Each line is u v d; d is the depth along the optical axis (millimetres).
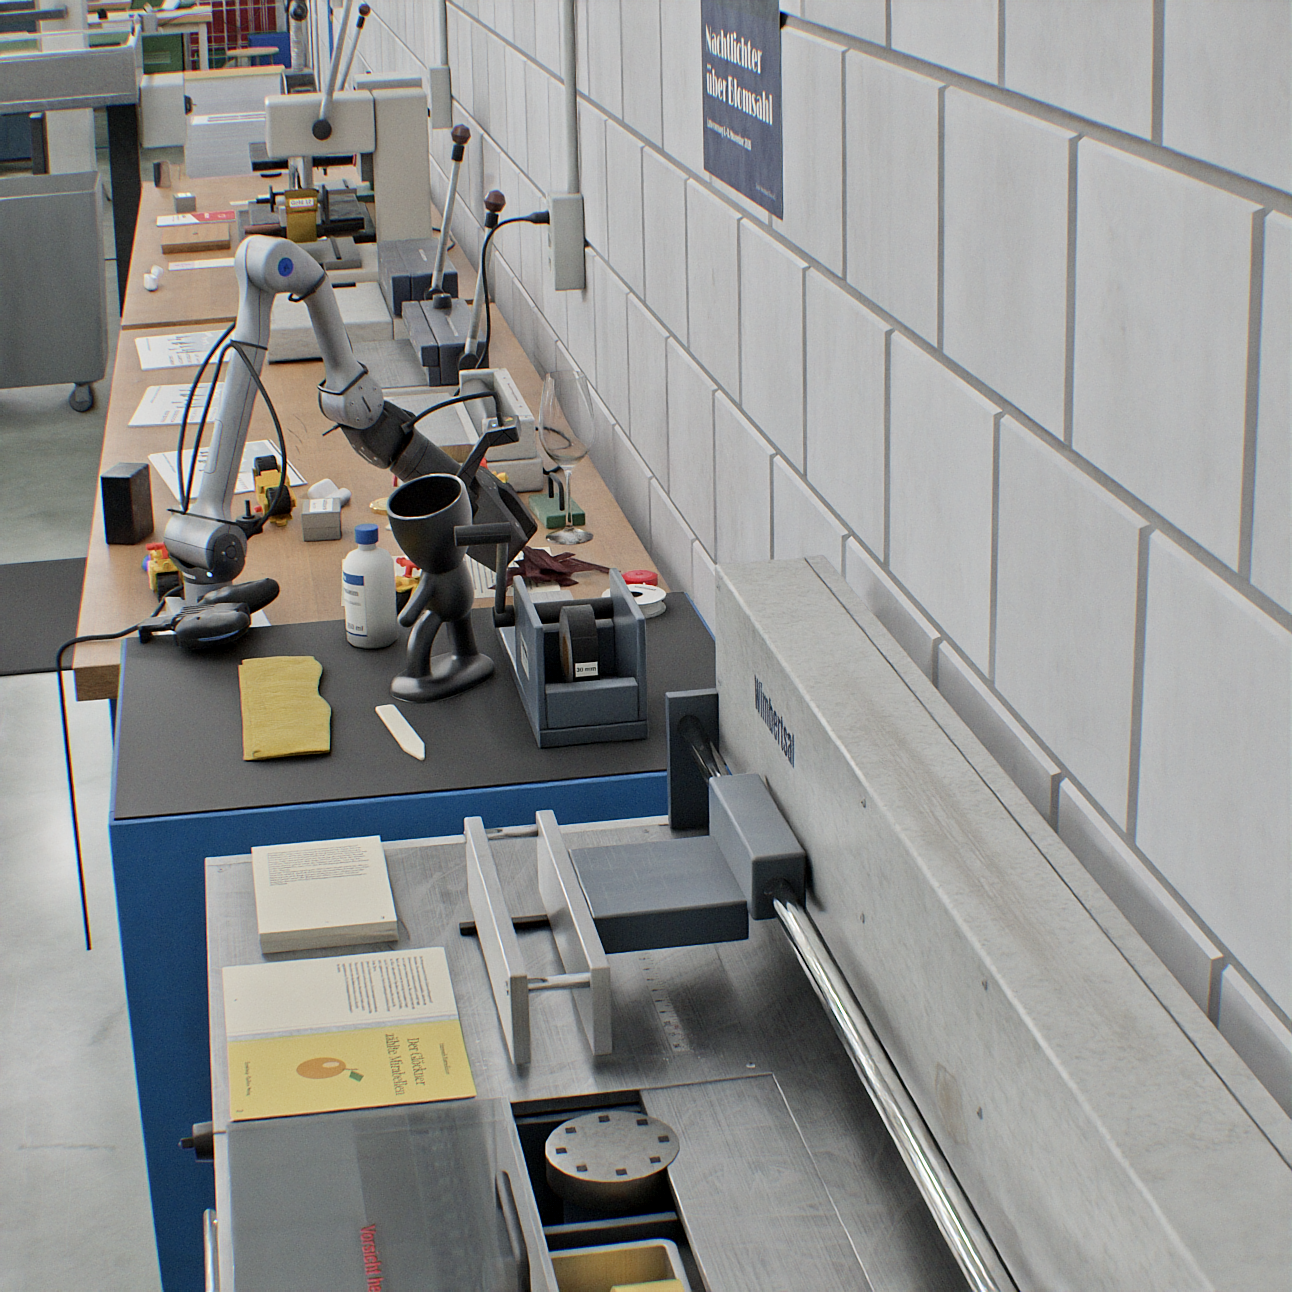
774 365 2677
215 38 18067
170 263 5695
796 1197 1758
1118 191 1603
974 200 1918
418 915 2217
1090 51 1629
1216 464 1479
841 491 2423
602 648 2725
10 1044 3932
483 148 5404
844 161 2318
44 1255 3340
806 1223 1725
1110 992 1487
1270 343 1384
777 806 2094
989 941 1559
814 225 2448
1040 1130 1443
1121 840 1717
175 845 2448
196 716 2700
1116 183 1606
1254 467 1437
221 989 2083
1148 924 1656
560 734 2585
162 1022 2504
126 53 8854
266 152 5924
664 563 3474
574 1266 1746
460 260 5600
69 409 8130
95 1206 3464
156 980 2488
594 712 2585
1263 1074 1469
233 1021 2023
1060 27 1683
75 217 7833
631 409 3656
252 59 15067
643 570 3292
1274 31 1334
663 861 2104
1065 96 1687
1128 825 1686
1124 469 1639
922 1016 1695
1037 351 1798
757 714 2181
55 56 9712
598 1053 1942
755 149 2679
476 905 2150
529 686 2627
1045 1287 1450
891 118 2133
